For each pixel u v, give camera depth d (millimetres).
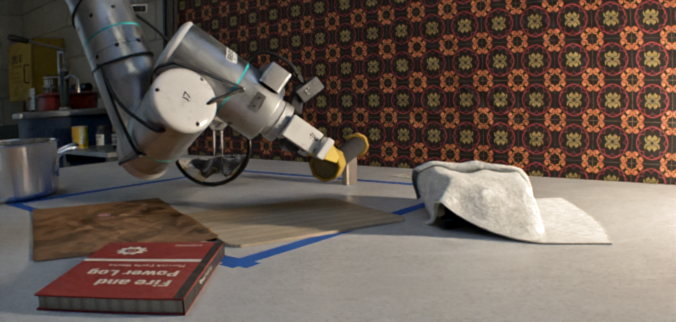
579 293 521
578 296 513
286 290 570
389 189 1181
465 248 708
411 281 588
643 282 534
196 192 1198
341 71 1609
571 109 1236
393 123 1525
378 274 616
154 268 590
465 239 752
